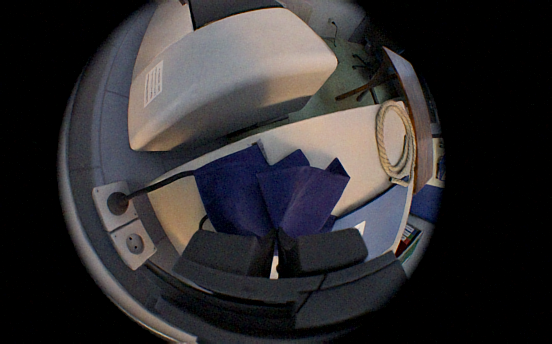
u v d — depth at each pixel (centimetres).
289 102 22.6
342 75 83.3
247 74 11.3
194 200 18.5
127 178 16.4
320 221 14.0
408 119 9.6
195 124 18.7
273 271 18.6
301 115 97.4
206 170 13.7
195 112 14.7
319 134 15.1
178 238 20.5
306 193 14.2
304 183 13.3
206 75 11.1
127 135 17.7
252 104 19.2
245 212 14.7
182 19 10.3
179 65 11.3
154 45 11.9
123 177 15.4
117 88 12.6
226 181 16.3
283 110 27.5
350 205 15.4
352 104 87.0
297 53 9.5
